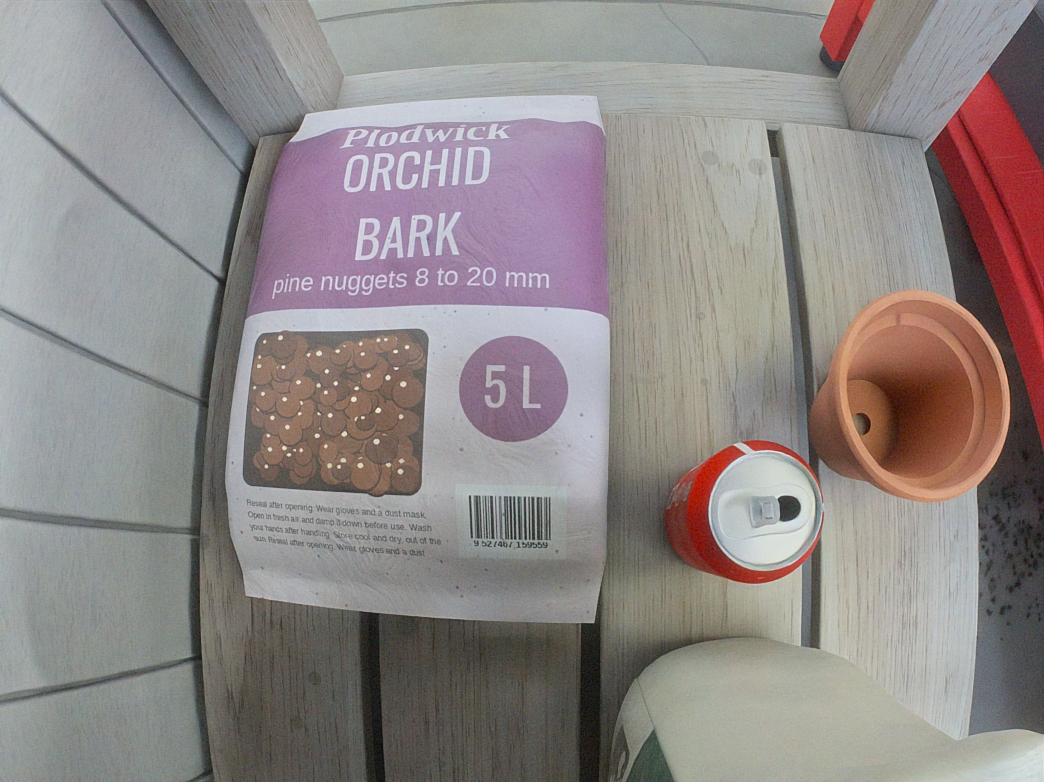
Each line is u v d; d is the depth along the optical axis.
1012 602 0.504
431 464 0.308
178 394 0.413
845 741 0.158
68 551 0.269
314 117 0.401
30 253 0.242
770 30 0.661
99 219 0.302
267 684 0.349
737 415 0.392
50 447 0.263
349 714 0.346
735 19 0.665
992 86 0.472
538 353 0.324
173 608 0.373
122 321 0.335
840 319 0.406
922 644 0.353
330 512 0.309
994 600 0.505
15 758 0.180
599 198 0.362
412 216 0.341
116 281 0.326
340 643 0.358
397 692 0.351
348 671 0.353
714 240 0.420
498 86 0.475
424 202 0.342
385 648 0.357
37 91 0.224
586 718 0.491
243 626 0.358
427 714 0.347
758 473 0.276
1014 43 0.425
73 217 0.277
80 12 0.241
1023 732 0.106
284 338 0.325
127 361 0.342
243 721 0.342
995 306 0.578
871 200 0.428
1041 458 0.538
